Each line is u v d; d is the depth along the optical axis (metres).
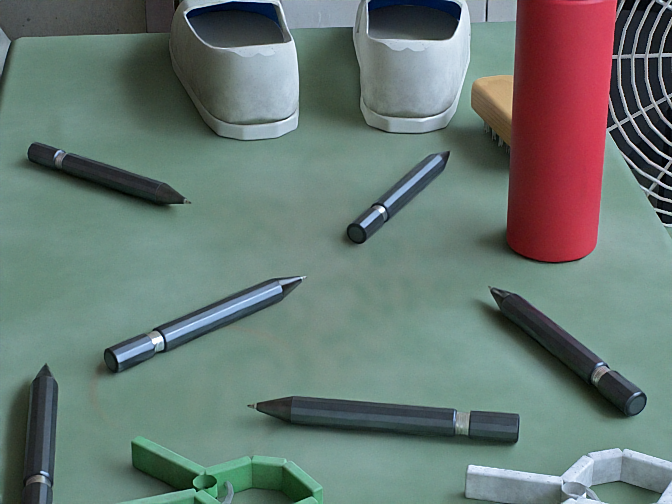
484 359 0.796
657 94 1.610
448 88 1.040
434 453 0.725
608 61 0.838
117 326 0.825
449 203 0.951
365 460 0.721
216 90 1.024
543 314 0.810
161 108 1.079
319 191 0.966
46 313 0.837
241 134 1.029
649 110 1.613
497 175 0.986
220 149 1.020
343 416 0.734
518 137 0.861
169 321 0.804
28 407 0.759
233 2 1.217
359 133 1.042
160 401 0.763
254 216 0.936
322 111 1.075
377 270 0.878
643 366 0.791
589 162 0.858
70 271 0.877
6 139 1.034
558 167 0.854
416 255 0.893
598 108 0.845
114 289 0.859
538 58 0.829
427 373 0.785
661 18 1.599
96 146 1.024
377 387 0.774
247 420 0.749
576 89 0.832
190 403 0.762
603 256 0.892
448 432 0.729
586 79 0.831
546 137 0.848
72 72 1.137
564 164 0.853
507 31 1.210
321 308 0.841
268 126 1.029
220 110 1.029
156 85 1.116
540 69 0.831
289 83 1.026
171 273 0.875
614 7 0.826
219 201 0.954
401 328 0.823
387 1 1.226
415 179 0.951
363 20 1.099
